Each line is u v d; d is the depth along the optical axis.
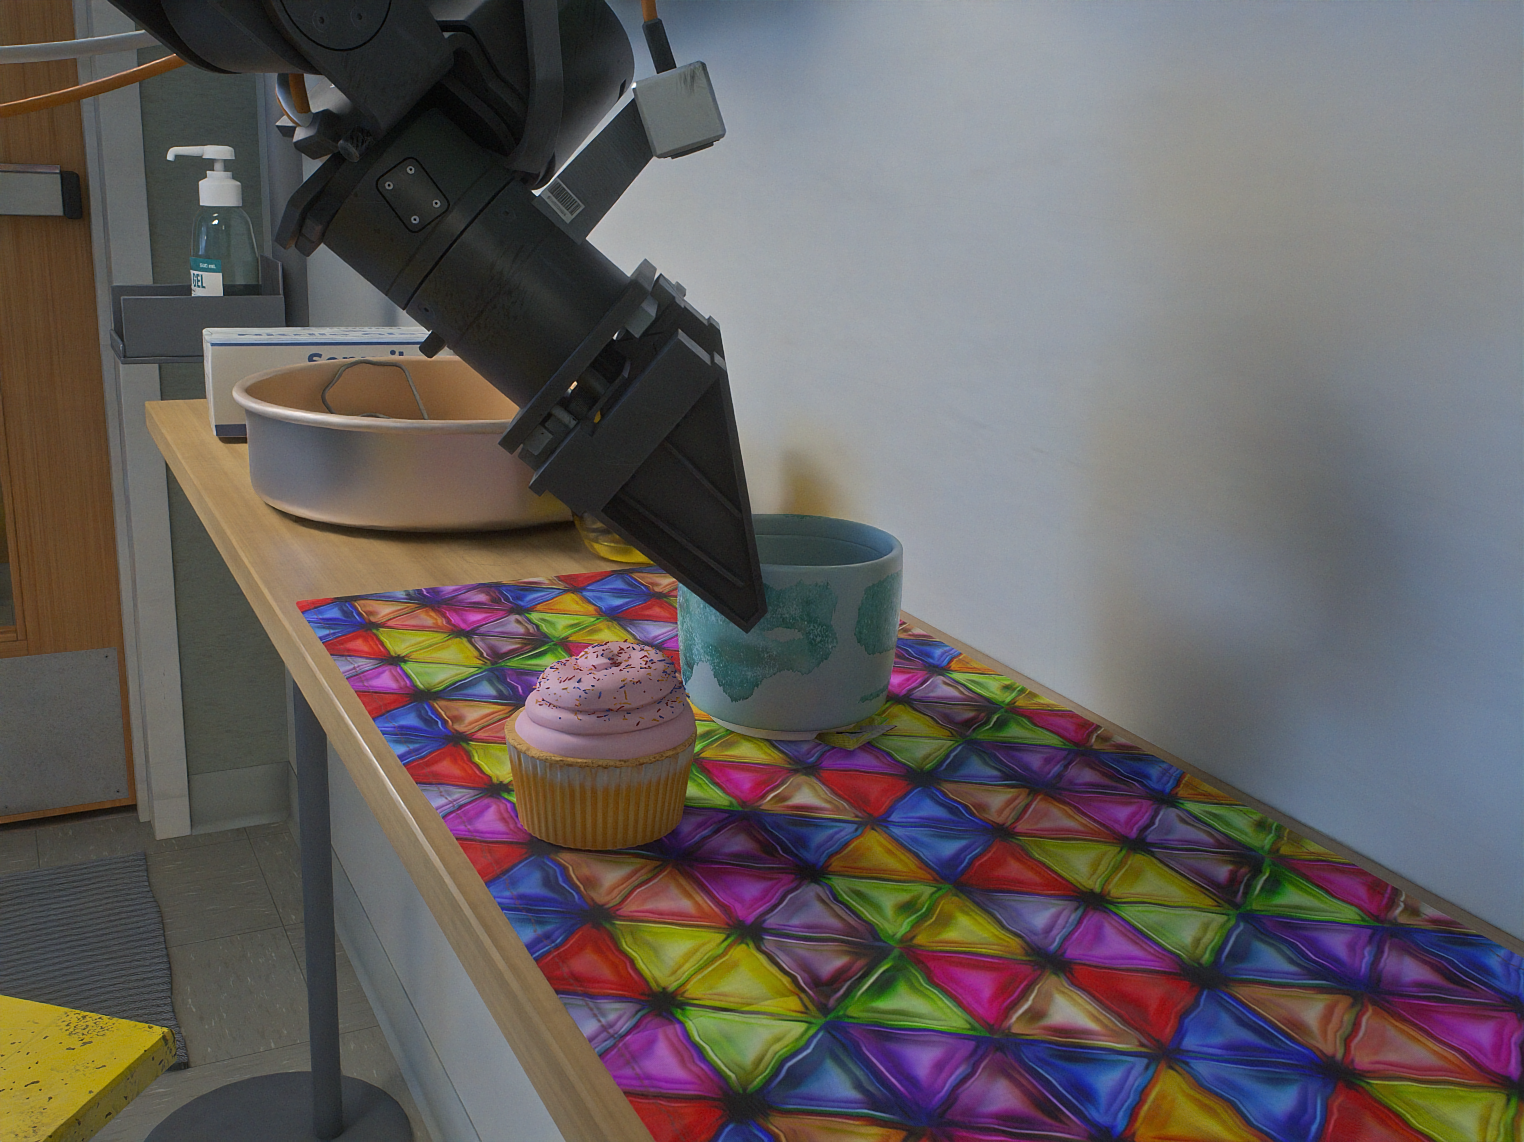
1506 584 0.440
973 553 0.680
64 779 2.447
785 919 0.435
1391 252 0.465
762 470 0.859
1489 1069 0.377
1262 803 0.530
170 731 2.377
